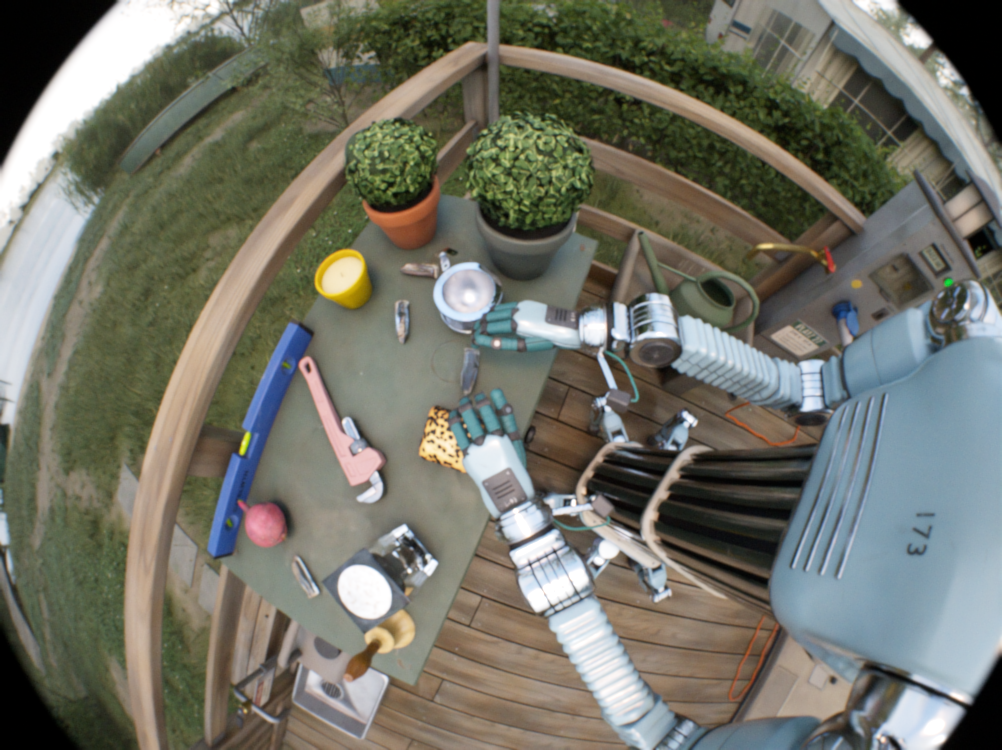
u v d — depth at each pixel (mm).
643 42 1057
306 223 398
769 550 285
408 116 464
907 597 72
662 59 1222
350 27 1138
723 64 1004
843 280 535
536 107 1806
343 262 471
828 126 975
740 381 363
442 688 977
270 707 644
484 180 320
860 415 196
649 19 1025
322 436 468
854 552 135
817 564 165
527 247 408
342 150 414
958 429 80
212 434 388
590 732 923
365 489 453
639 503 613
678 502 502
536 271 502
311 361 476
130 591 238
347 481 455
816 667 685
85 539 1319
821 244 594
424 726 922
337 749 844
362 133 327
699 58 999
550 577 280
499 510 317
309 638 602
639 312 342
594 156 777
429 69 490
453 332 509
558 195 314
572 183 319
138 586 244
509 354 503
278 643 723
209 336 335
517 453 329
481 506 453
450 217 563
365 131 328
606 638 267
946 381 100
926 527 82
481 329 378
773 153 470
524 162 285
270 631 672
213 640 425
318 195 391
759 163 1425
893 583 89
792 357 926
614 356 361
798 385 356
